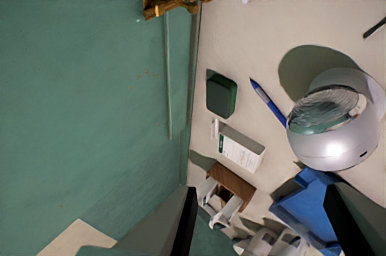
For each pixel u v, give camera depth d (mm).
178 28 313
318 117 202
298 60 272
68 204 371
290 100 320
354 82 223
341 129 188
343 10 200
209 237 1010
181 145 683
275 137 392
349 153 191
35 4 162
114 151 391
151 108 403
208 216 886
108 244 775
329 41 229
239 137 450
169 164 764
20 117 211
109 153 383
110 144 370
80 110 275
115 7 224
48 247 464
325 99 204
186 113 541
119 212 674
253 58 321
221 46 349
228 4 290
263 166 473
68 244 533
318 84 259
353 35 207
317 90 221
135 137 419
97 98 286
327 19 216
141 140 444
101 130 331
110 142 366
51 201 329
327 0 204
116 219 689
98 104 294
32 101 213
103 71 267
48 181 299
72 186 352
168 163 750
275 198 517
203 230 1028
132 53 286
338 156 196
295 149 233
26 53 180
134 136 415
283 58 286
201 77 433
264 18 268
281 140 386
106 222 641
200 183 807
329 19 215
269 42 285
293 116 233
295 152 238
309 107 213
